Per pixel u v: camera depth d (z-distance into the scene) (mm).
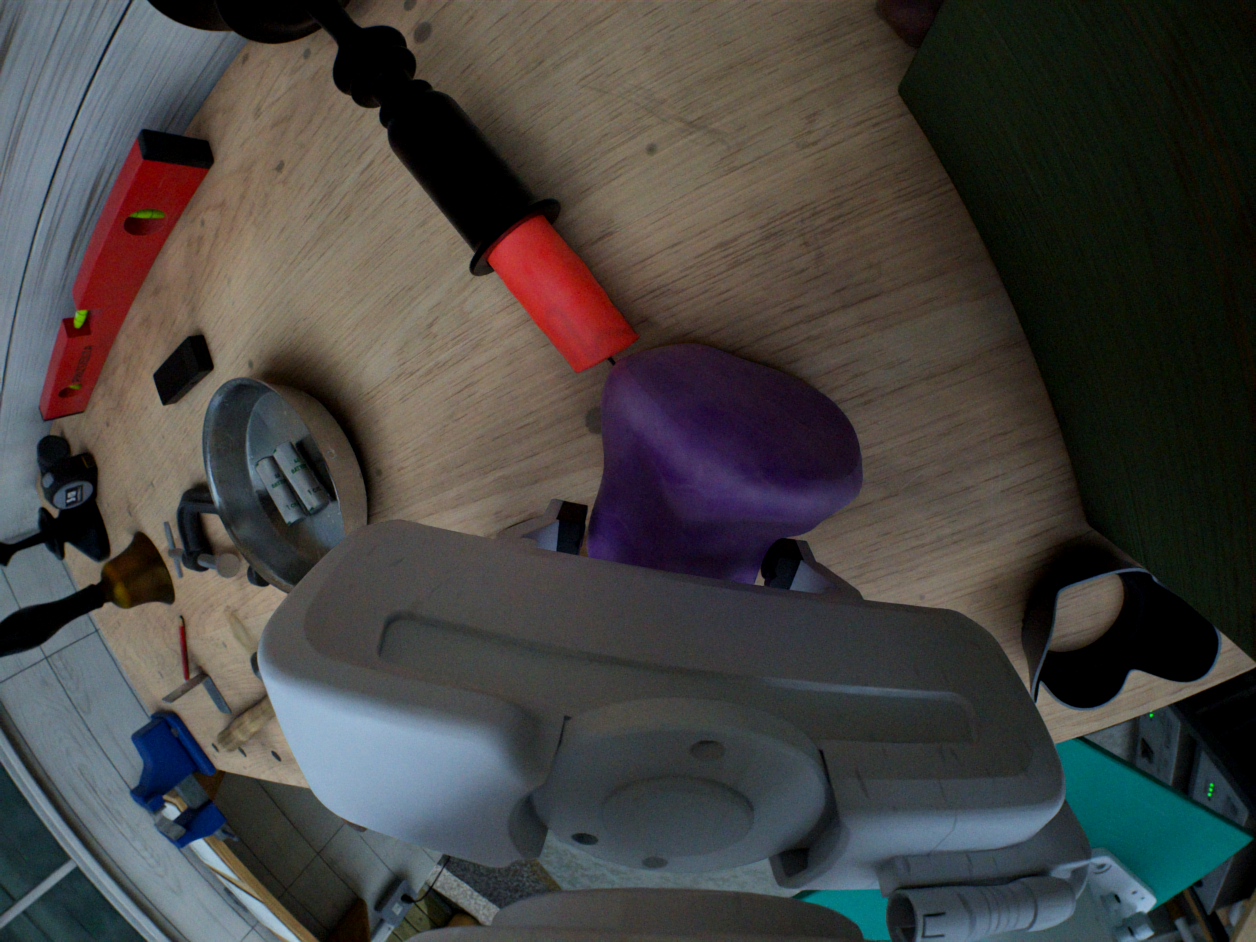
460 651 102
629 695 98
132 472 419
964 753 85
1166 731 760
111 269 286
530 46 191
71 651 796
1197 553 99
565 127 198
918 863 74
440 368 252
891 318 182
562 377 233
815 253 184
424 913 2339
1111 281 98
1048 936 221
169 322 326
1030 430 174
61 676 755
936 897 66
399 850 1340
